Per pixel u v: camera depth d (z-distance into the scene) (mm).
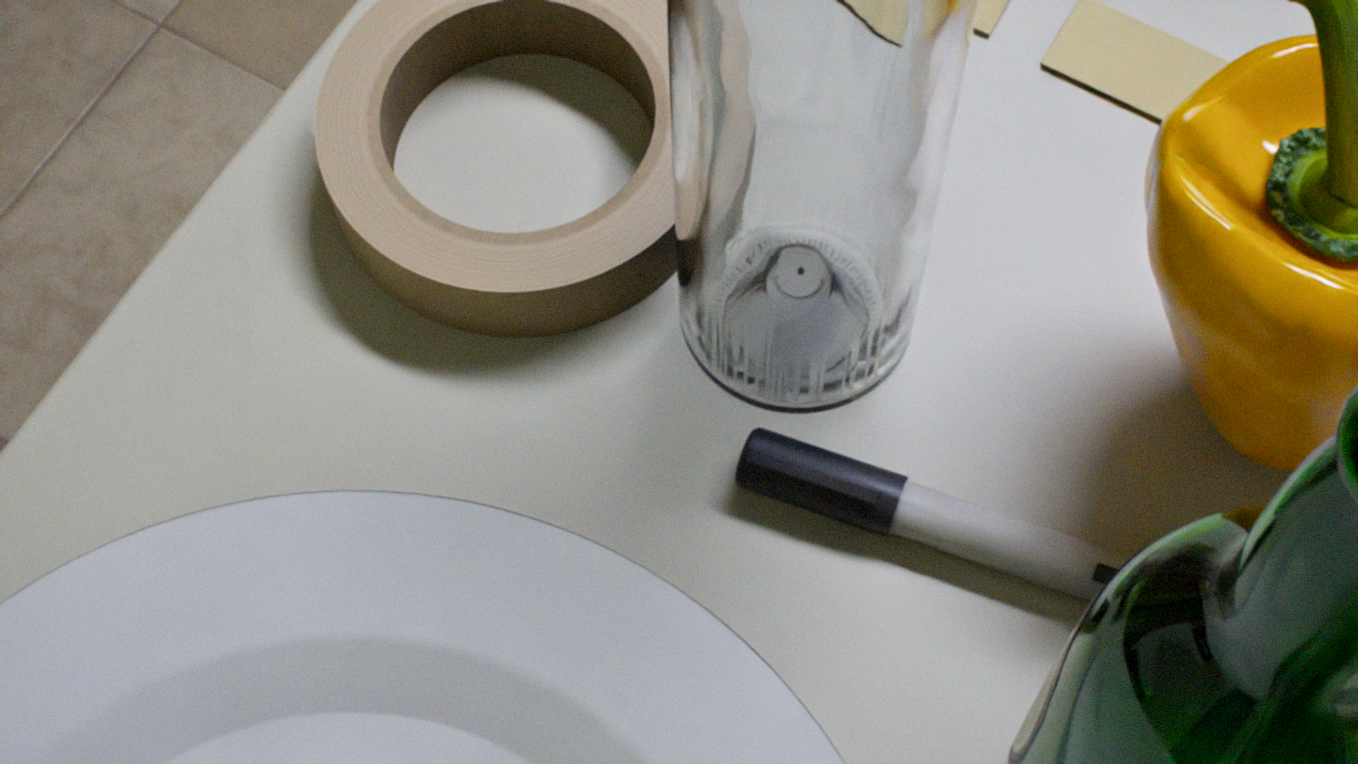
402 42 488
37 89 1402
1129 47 509
